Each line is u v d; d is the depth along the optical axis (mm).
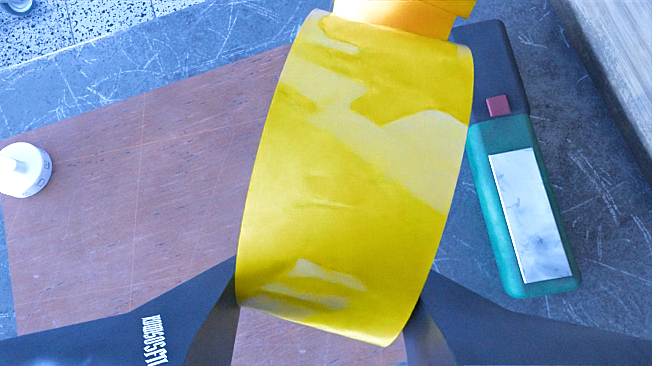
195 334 76
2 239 385
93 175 390
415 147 85
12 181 381
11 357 71
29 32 1506
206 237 366
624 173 346
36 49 1487
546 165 353
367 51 94
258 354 340
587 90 364
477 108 338
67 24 1499
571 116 361
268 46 404
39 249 378
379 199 85
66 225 381
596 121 358
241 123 387
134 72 412
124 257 369
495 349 72
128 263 367
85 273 369
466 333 77
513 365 69
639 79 314
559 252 307
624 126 344
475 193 354
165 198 378
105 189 385
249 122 387
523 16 386
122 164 389
